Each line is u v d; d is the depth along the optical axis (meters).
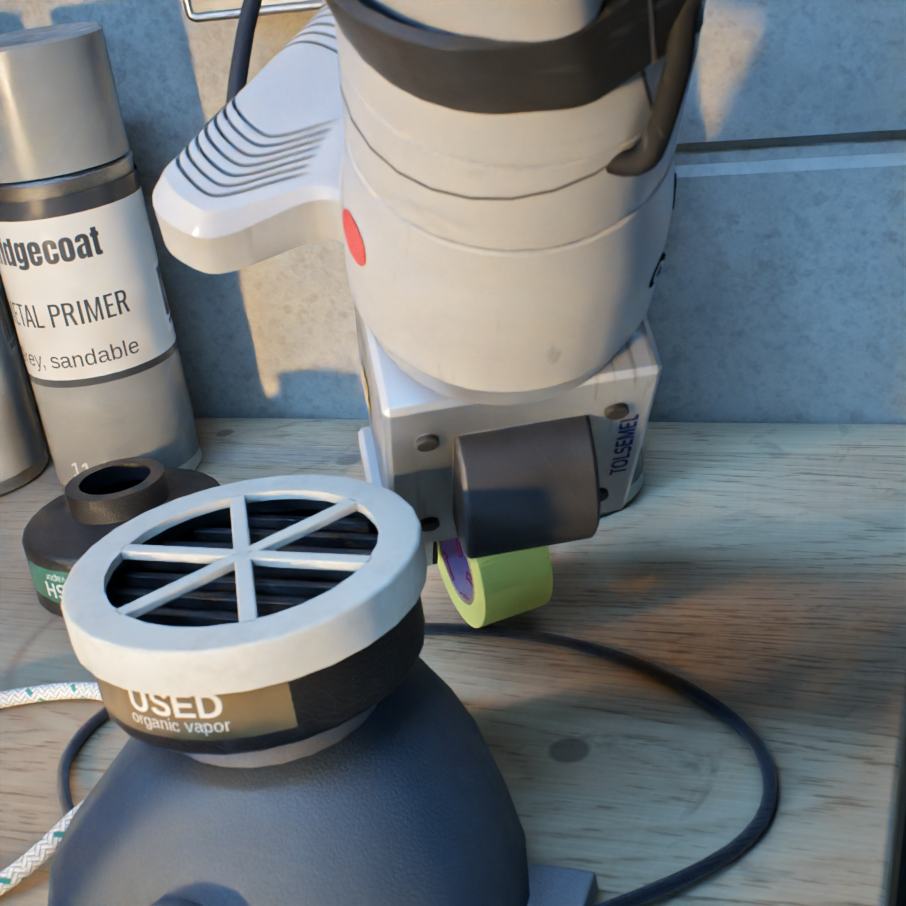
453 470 0.371
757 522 0.532
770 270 0.589
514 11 0.213
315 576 0.342
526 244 0.280
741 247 0.589
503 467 0.354
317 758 0.330
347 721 0.319
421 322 0.309
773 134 0.565
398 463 0.362
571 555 0.529
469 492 0.354
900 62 0.538
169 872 0.321
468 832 0.334
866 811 0.378
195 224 0.325
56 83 0.565
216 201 0.325
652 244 0.304
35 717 0.479
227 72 0.636
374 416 0.388
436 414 0.343
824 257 0.579
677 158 0.586
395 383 0.342
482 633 0.483
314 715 0.313
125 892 0.324
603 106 0.249
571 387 0.340
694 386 0.622
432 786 0.335
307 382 0.690
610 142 0.258
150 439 0.626
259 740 0.311
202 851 0.319
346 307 0.665
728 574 0.500
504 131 0.250
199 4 0.572
